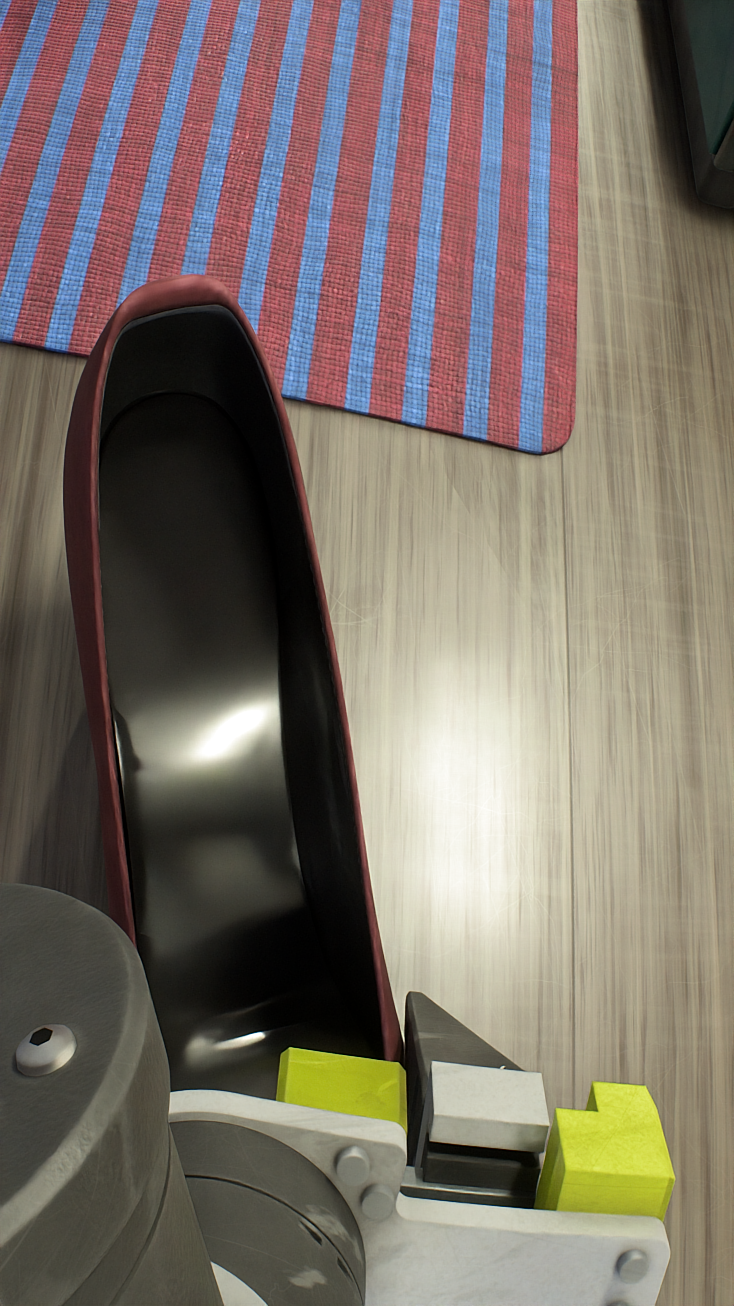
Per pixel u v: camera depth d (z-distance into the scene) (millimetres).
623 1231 192
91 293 370
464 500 368
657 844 341
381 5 433
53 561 341
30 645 331
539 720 348
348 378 374
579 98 435
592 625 361
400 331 383
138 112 398
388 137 410
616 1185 194
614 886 335
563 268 403
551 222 409
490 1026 316
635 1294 195
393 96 418
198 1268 96
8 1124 80
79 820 318
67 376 361
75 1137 78
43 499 347
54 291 368
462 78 426
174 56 409
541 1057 316
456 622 354
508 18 442
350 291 385
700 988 328
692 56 423
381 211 398
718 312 411
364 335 380
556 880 333
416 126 414
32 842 313
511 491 372
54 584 338
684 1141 313
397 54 425
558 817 339
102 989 94
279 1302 157
